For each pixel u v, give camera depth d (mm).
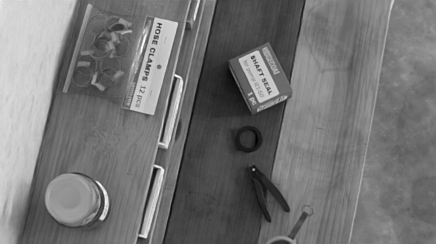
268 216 1719
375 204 2559
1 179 1225
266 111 1787
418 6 2716
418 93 2640
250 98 1736
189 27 1619
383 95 2648
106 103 1408
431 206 2542
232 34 1838
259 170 1747
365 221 2547
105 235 1349
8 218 1292
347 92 1784
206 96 1806
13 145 1255
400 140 2605
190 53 1622
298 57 1813
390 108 2635
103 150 1387
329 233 1708
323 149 1756
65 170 1383
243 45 1829
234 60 1760
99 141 1392
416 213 2540
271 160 1758
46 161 1389
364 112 1770
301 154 1757
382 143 2607
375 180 2578
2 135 1196
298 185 1740
